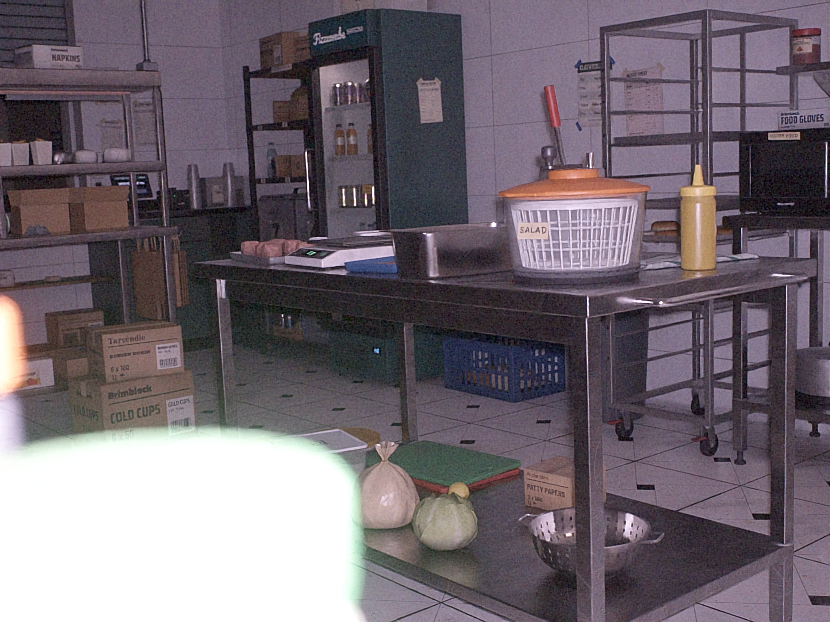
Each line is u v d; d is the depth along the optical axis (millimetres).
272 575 171
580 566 1912
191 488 201
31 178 10575
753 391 4308
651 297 1892
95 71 4501
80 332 6564
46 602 156
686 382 4472
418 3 5405
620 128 4737
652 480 3629
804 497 3372
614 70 4724
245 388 5528
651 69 4565
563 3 4907
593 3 4770
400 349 3309
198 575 163
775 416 2296
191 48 7222
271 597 171
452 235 2145
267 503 190
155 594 159
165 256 4760
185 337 6702
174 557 165
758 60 4161
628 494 3488
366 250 2523
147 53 4678
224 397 2891
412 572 2311
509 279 2088
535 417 4614
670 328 4655
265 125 6204
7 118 10888
